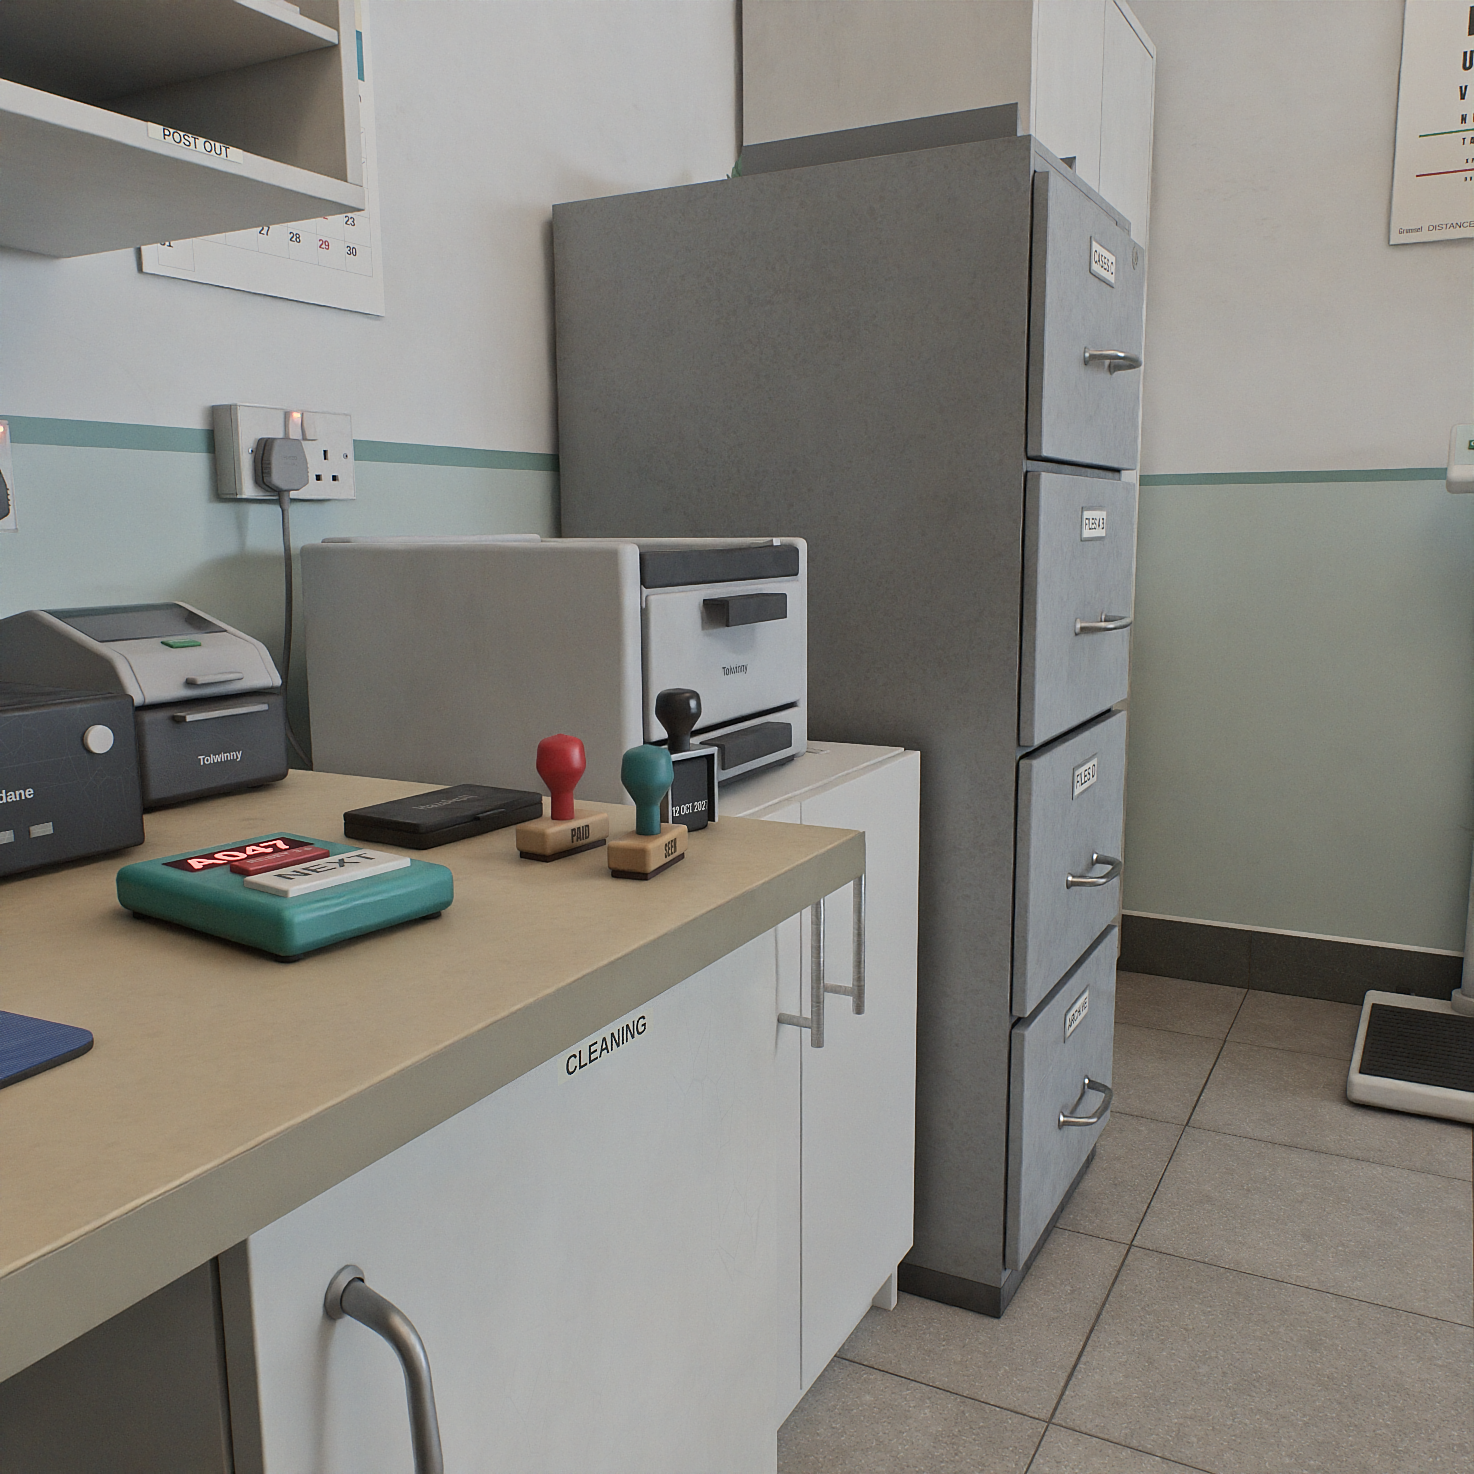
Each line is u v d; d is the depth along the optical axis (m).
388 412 1.445
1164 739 2.695
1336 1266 1.683
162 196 0.900
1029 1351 1.516
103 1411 0.550
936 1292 1.612
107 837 0.764
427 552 1.158
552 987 0.553
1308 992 2.627
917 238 1.434
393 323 1.442
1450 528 2.400
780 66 2.006
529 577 1.112
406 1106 0.473
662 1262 0.769
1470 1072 2.122
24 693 0.775
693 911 0.659
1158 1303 1.607
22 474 1.084
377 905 0.614
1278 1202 1.842
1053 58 1.920
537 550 1.105
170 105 1.000
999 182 1.385
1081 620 1.603
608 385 1.644
